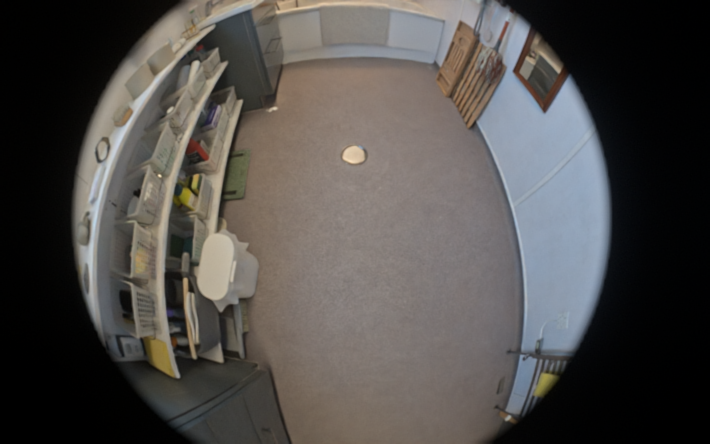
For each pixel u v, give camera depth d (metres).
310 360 0.805
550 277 0.596
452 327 0.833
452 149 1.148
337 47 1.378
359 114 1.233
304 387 0.754
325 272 0.939
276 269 0.944
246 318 0.856
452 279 0.911
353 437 0.627
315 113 1.241
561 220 0.540
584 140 0.291
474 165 1.113
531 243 0.781
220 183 0.944
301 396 0.734
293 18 1.027
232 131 1.055
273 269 0.944
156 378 0.275
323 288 0.916
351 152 1.140
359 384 0.760
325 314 0.878
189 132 0.644
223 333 0.829
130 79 0.255
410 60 1.490
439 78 1.346
